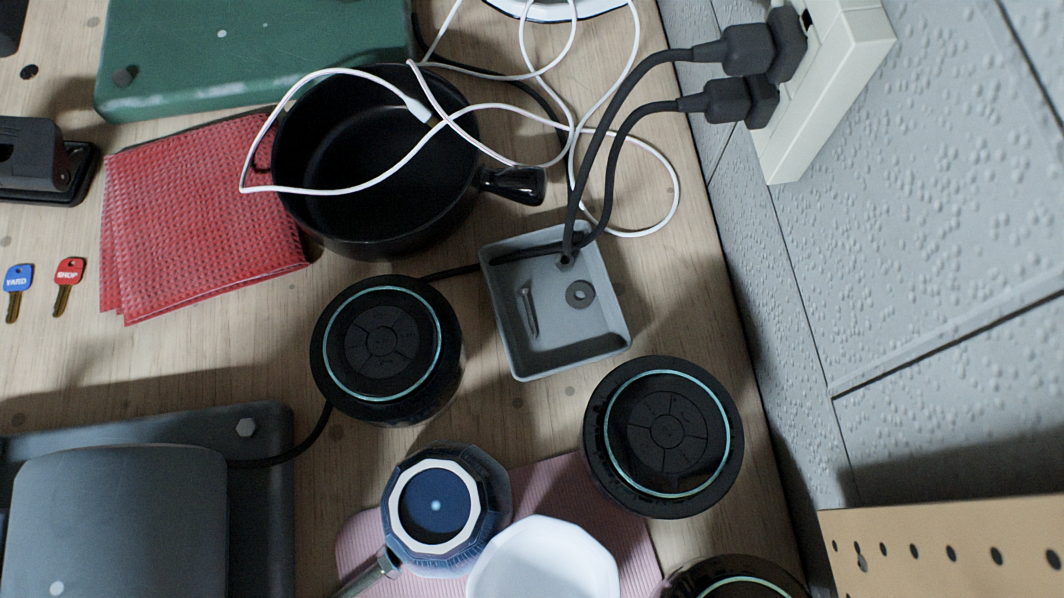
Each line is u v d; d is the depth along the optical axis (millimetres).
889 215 276
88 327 490
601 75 562
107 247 504
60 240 518
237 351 481
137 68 541
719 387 390
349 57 539
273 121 542
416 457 405
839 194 316
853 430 334
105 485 305
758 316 450
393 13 554
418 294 417
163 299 482
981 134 215
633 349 474
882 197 280
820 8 273
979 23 209
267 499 409
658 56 295
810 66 291
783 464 439
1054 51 182
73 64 582
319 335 408
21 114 564
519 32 542
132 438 424
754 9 385
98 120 559
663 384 381
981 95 213
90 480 303
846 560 309
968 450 244
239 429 419
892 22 255
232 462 401
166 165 528
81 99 568
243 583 391
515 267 493
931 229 249
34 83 576
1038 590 184
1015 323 212
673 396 378
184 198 513
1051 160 188
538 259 496
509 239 482
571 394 464
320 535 433
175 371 476
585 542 380
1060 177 186
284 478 423
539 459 448
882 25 255
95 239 517
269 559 396
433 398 392
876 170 282
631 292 490
